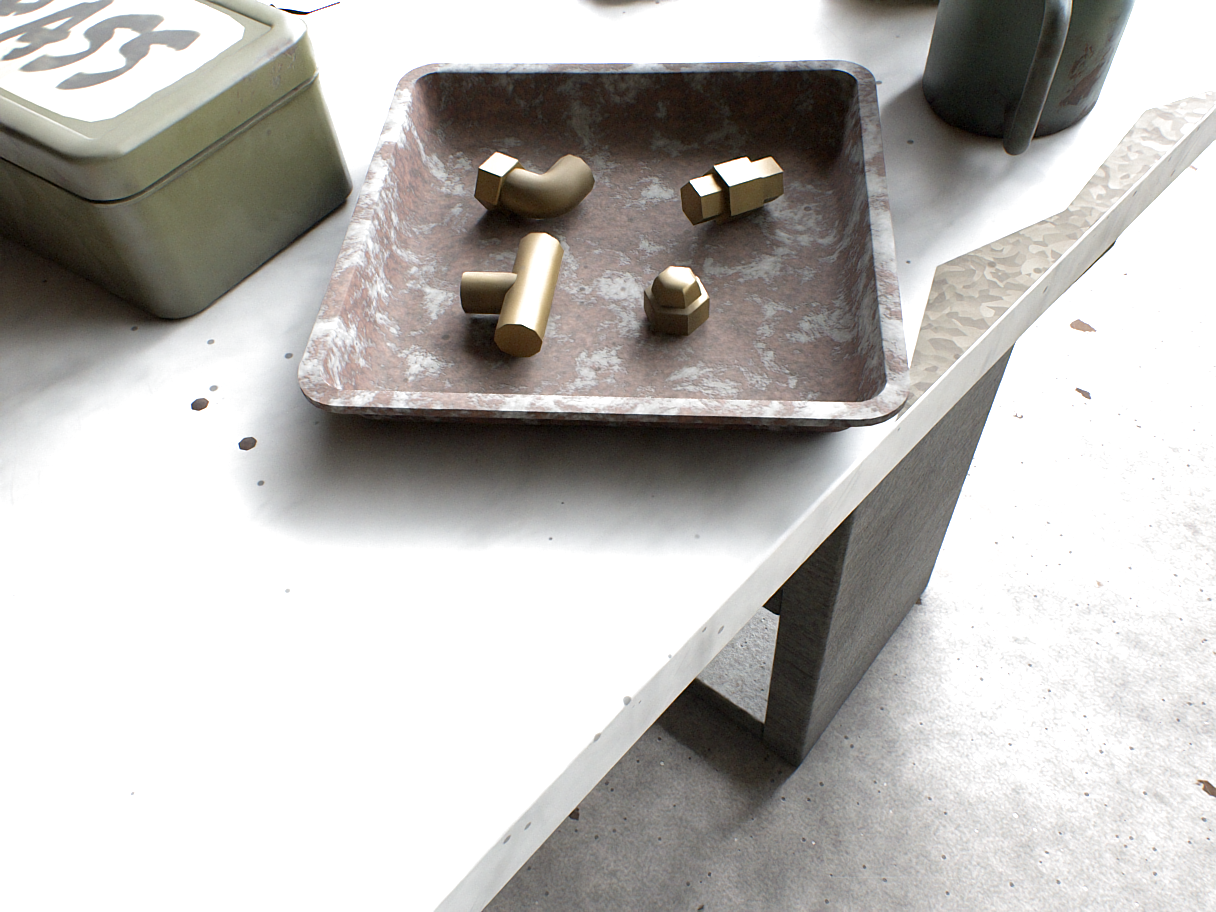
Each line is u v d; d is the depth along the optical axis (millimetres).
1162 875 715
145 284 419
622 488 372
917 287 427
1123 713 782
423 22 571
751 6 564
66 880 299
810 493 366
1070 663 808
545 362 409
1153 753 764
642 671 327
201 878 297
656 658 330
